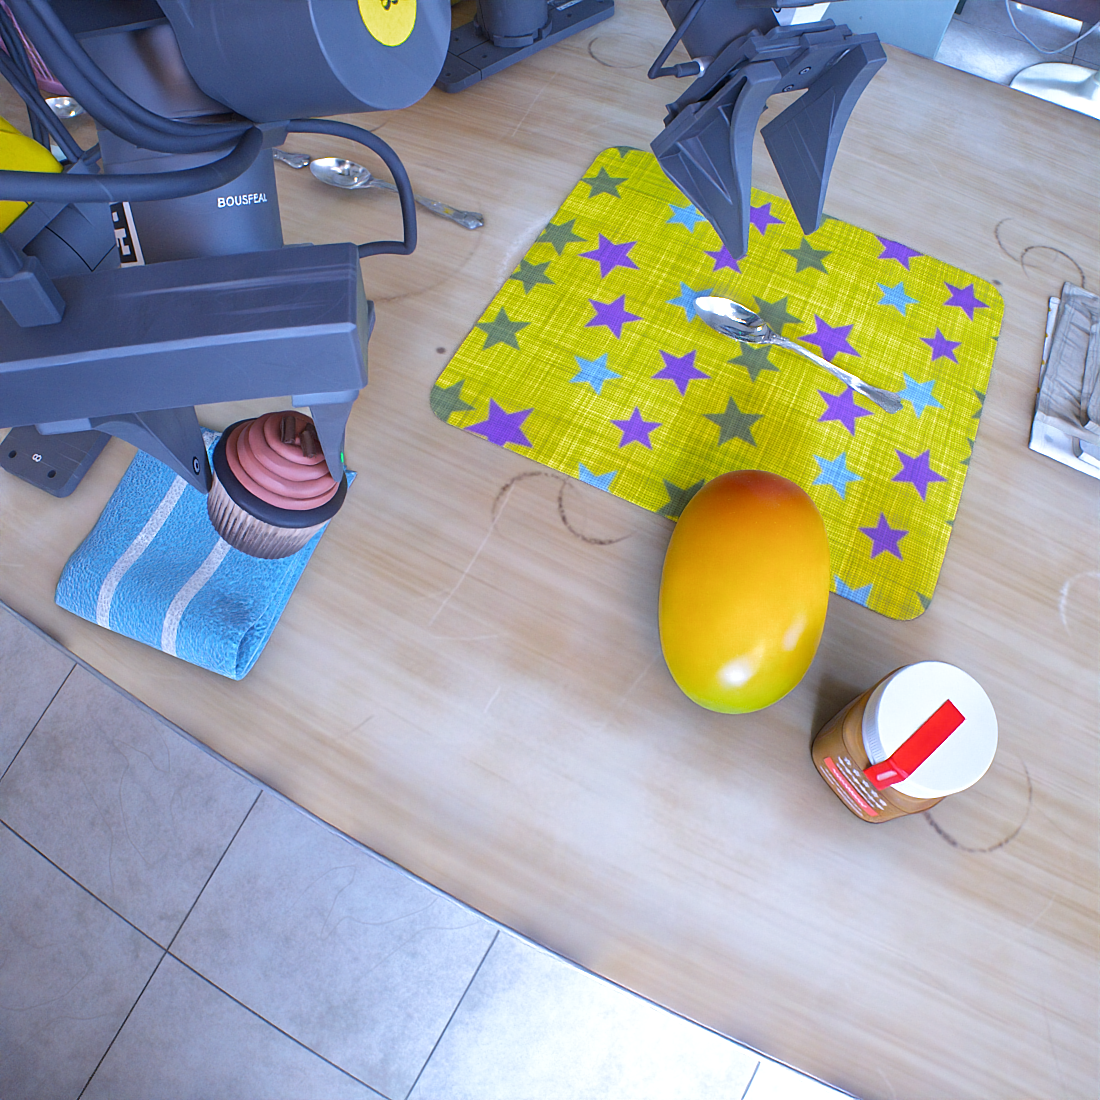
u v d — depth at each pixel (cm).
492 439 47.3
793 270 52.4
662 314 50.9
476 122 59.9
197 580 42.8
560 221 54.6
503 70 62.9
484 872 37.5
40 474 46.4
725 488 38.5
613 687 41.2
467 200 56.0
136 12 19.0
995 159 57.8
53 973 101.0
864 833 37.6
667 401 48.1
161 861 107.9
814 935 35.7
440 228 54.8
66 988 100.2
